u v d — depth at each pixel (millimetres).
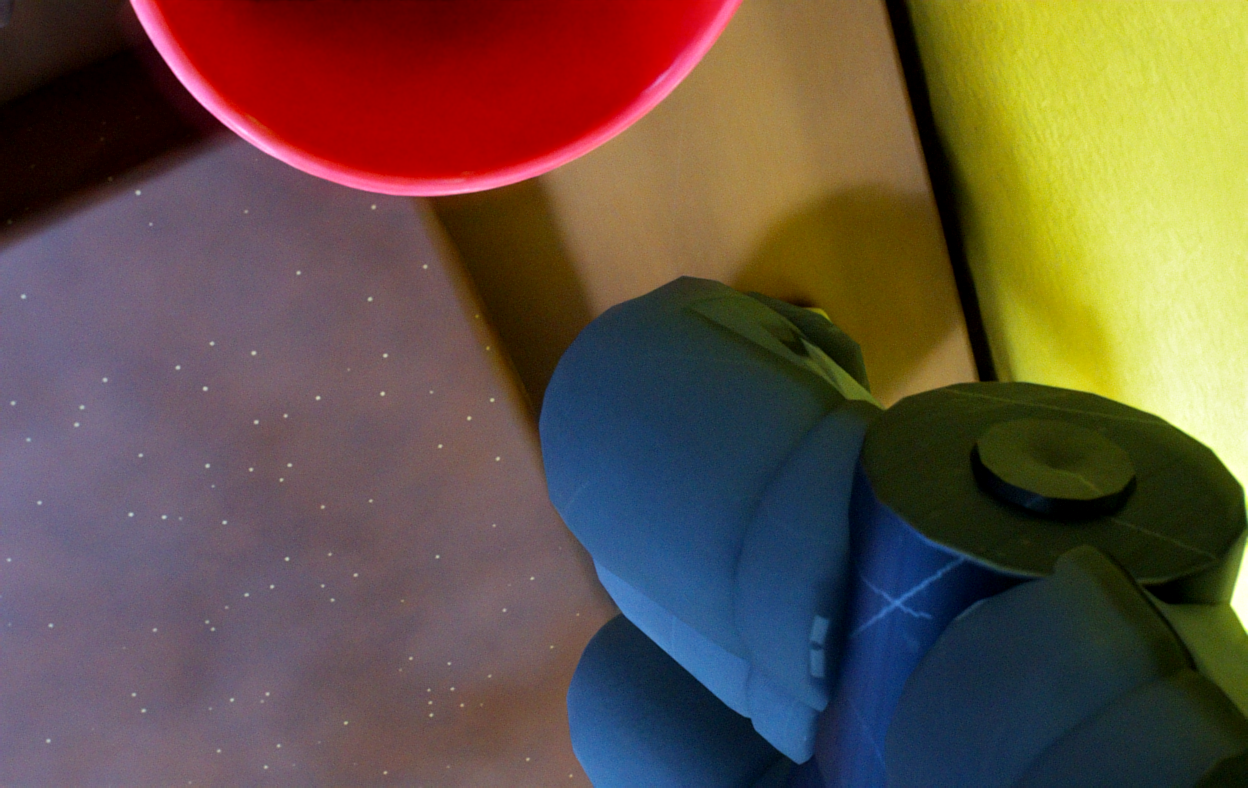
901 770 51
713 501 59
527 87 297
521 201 407
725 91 410
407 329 354
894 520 53
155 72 335
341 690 407
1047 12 359
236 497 363
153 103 326
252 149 318
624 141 408
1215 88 306
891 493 53
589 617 424
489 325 365
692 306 65
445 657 414
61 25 343
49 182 317
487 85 299
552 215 412
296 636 392
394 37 308
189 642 382
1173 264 362
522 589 410
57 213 312
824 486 57
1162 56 320
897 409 58
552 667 429
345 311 346
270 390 351
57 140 325
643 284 435
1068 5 348
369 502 377
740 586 59
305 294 341
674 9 290
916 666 52
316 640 395
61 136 325
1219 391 372
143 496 354
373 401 362
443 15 314
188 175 317
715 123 414
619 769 101
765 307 67
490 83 300
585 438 64
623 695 101
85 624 368
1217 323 356
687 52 286
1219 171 321
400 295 349
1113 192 374
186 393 344
